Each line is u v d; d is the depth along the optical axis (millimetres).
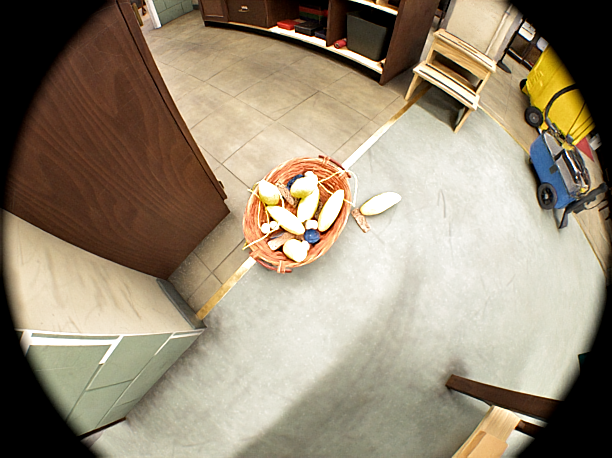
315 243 859
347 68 1232
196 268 827
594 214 971
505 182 987
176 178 552
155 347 489
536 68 1041
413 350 735
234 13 1272
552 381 589
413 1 646
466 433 579
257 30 1405
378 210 856
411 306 789
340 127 1049
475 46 809
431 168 986
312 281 820
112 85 244
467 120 1129
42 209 235
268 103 1104
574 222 927
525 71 1759
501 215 918
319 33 1176
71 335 199
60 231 301
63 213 292
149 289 611
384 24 1038
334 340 753
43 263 215
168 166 502
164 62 1354
